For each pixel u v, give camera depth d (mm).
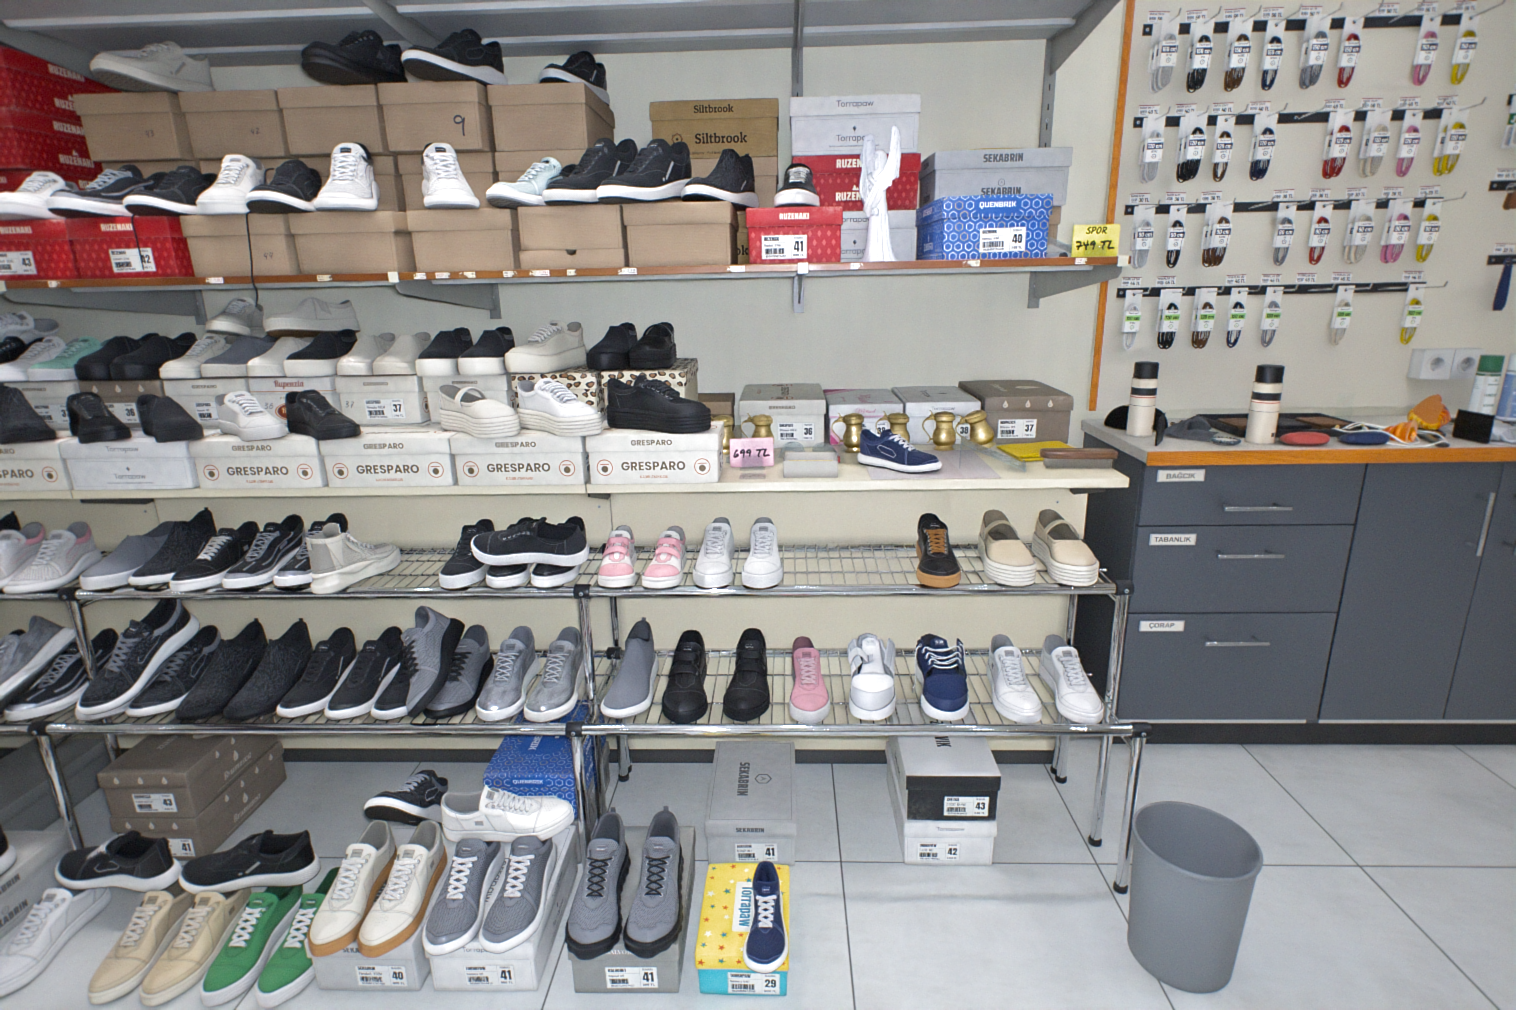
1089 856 1858
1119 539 2177
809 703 1702
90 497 1831
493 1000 1519
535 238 1758
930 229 1868
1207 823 1595
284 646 1885
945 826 1803
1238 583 2096
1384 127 2104
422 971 1550
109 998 1522
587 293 2373
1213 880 1410
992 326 2357
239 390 1905
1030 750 2197
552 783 1805
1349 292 2250
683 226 1741
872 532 2021
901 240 2084
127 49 2047
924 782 1774
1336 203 2139
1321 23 2049
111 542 2105
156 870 1678
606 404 1897
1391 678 2153
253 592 1790
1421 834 1906
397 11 1798
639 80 2210
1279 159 2188
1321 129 2164
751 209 1728
